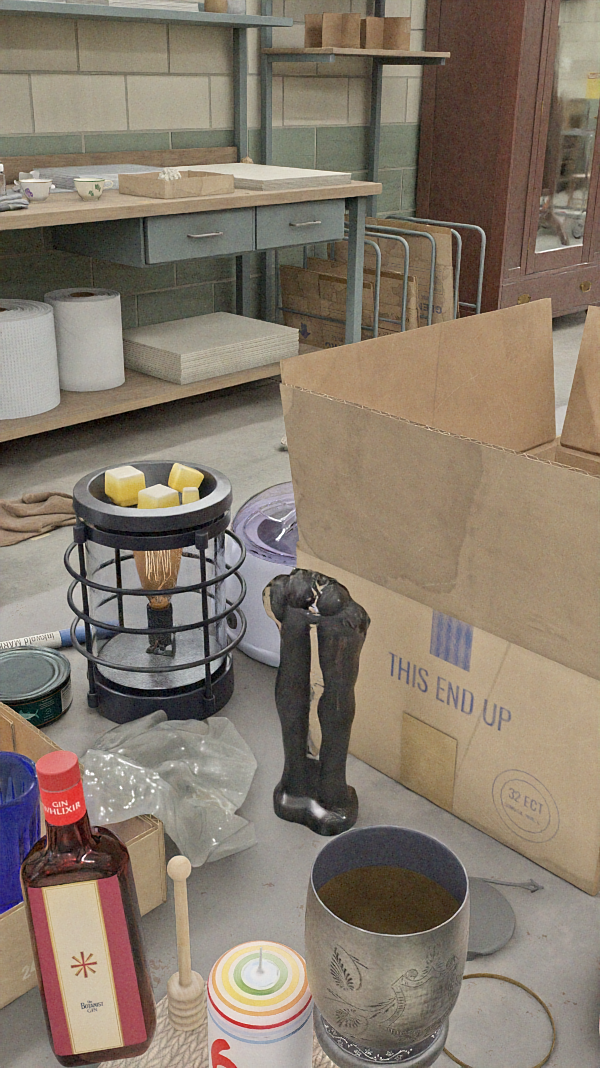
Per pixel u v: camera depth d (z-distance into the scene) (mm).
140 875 634
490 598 655
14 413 3333
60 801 498
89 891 509
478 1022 581
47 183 3106
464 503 635
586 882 669
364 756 794
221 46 4128
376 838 481
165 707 826
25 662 870
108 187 3196
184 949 553
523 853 702
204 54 4082
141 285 4193
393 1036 437
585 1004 593
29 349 3293
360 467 690
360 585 745
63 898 509
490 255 4951
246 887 674
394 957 419
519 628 648
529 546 612
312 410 701
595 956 625
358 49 4054
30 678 848
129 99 3907
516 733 676
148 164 3987
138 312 4222
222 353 3825
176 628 789
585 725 635
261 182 3522
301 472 739
